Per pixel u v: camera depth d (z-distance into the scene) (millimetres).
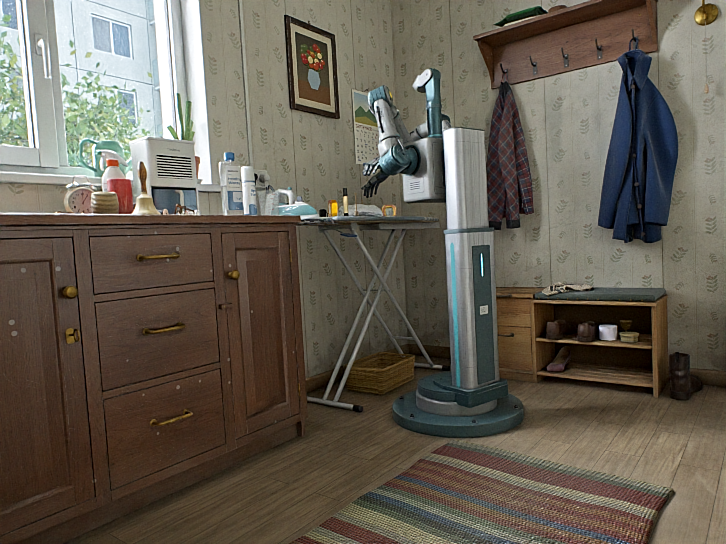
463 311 2042
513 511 1427
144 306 1544
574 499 1474
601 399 2335
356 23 3066
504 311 2710
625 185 2468
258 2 2482
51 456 1344
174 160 1904
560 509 1425
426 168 2092
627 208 2451
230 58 2351
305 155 2723
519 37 2814
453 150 2029
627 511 1389
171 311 1613
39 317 1325
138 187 1895
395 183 3369
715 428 1936
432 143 2088
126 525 1479
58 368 1364
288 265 2002
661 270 2546
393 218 2571
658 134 2447
